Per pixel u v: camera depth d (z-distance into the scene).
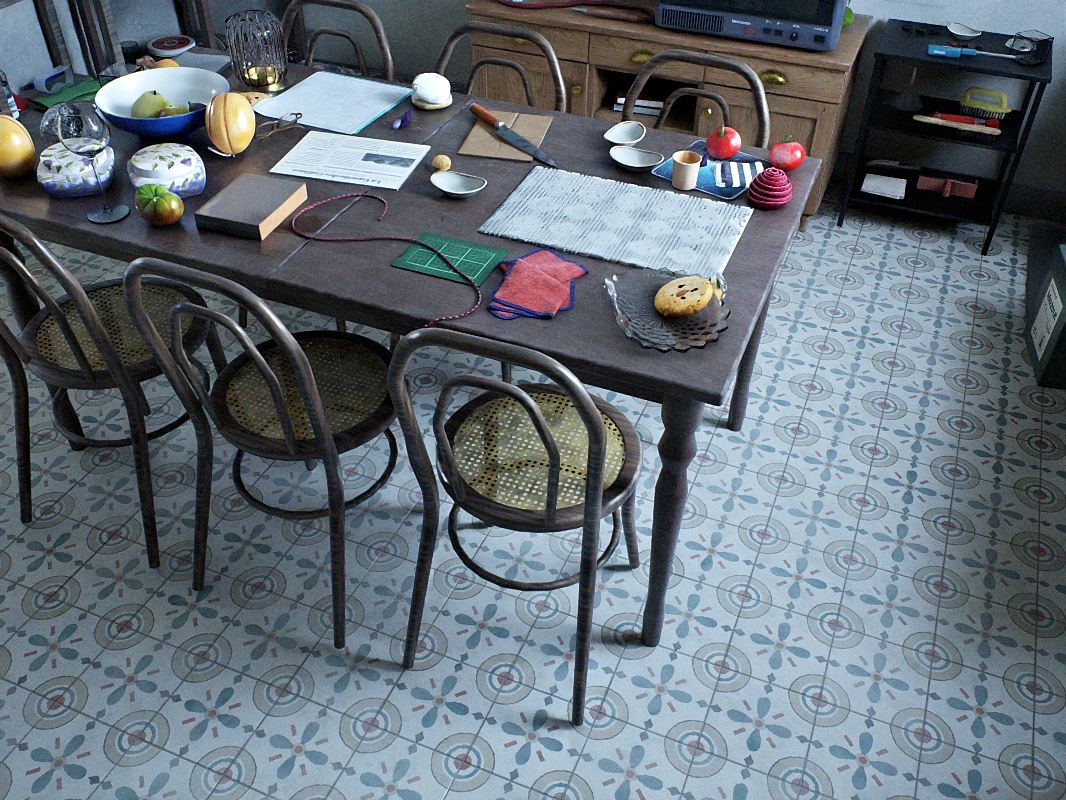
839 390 2.759
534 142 2.219
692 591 2.203
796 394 2.743
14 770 1.857
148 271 1.606
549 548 2.297
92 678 2.013
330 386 2.030
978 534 2.346
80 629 2.107
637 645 2.089
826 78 3.052
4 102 3.329
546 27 3.310
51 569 2.233
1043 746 1.916
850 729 1.941
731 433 2.615
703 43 3.124
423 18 4.012
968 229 3.459
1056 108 3.296
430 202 2.009
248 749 1.895
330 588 2.199
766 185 1.966
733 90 3.189
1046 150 3.386
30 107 3.648
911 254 3.325
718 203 2.003
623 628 2.123
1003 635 2.118
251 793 1.826
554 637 2.103
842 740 1.922
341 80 2.488
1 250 1.788
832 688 2.012
